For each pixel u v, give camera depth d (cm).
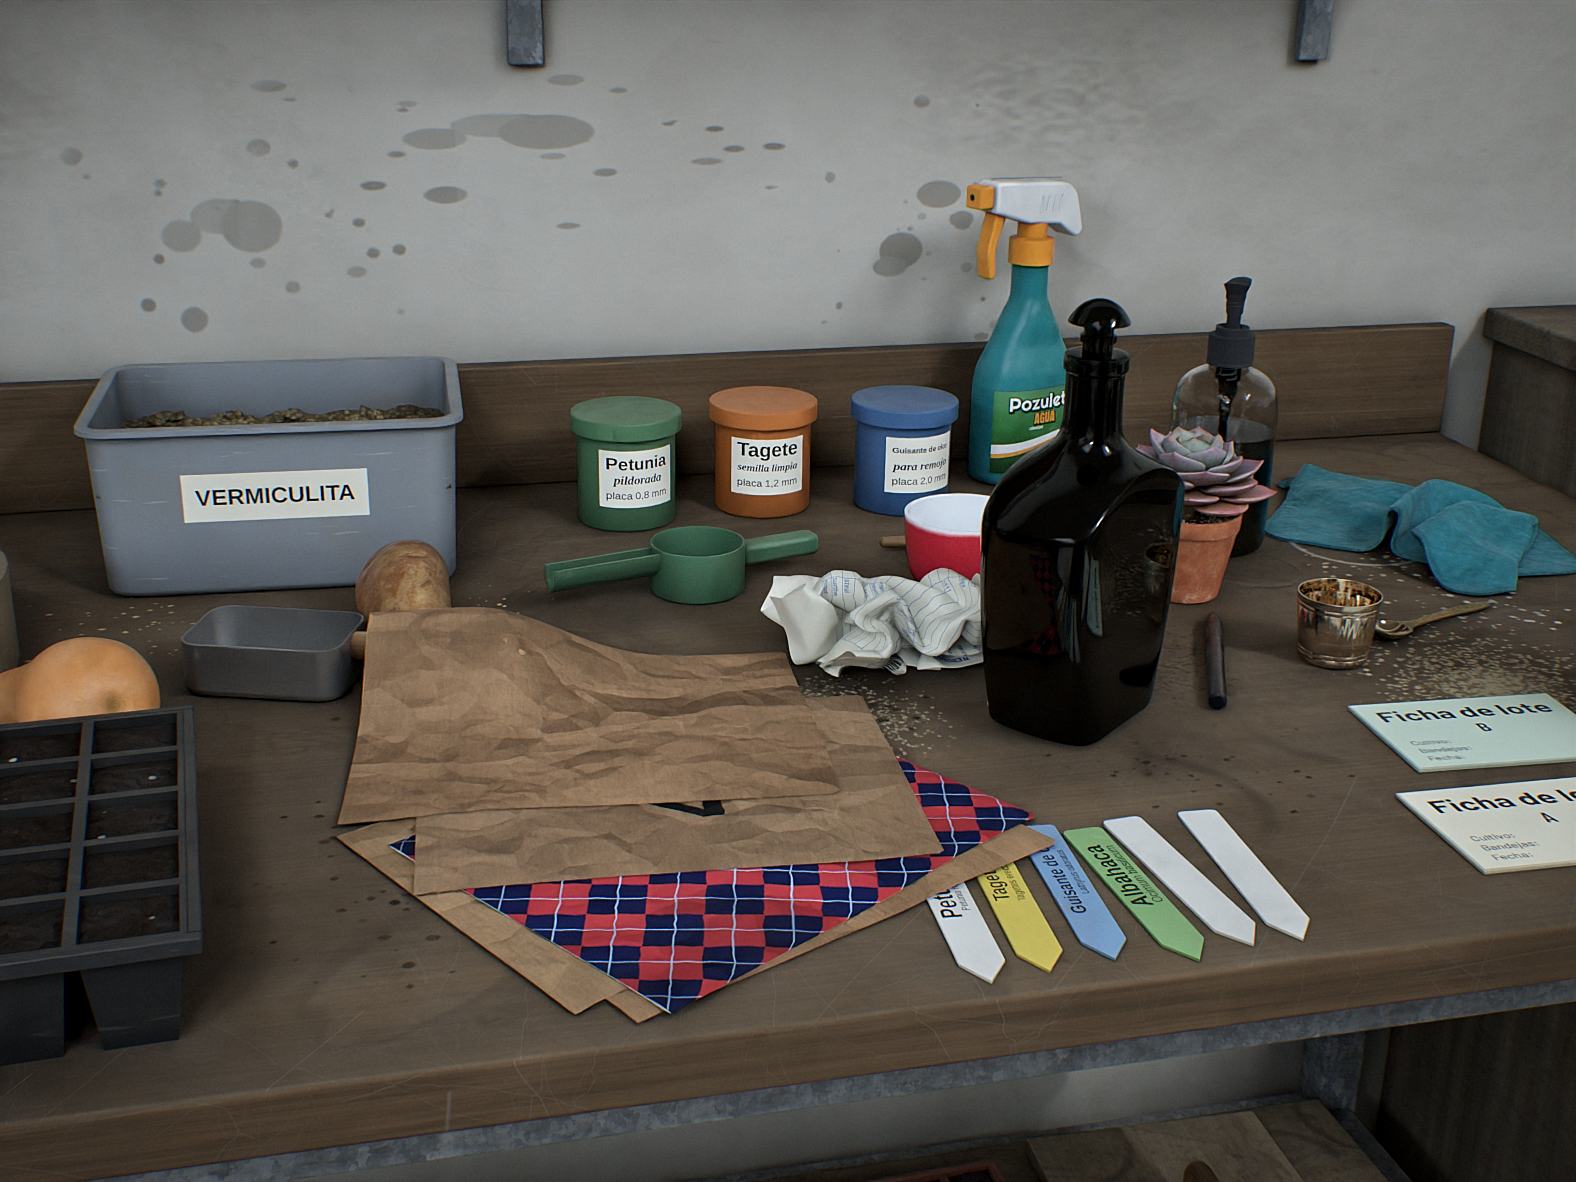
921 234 143.1
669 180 137.1
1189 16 142.4
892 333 145.3
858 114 138.8
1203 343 149.6
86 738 86.6
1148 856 87.9
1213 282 150.4
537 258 136.7
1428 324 155.1
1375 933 82.1
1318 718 103.2
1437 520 125.3
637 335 140.5
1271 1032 86.0
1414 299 155.4
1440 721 102.5
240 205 130.4
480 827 88.4
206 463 114.3
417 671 101.7
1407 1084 179.5
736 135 137.1
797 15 135.3
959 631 105.9
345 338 135.3
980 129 141.5
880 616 106.4
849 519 133.8
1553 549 129.3
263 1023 74.2
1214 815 91.9
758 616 116.0
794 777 93.6
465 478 138.7
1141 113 144.1
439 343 137.1
